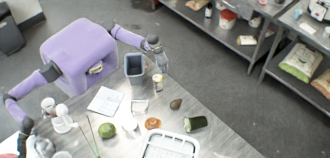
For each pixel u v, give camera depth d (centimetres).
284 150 237.6
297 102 270.5
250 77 292.3
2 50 311.8
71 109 167.8
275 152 236.6
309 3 219.2
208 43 327.6
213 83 287.5
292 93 277.8
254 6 228.9
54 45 160.9
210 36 335.6
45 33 343.3
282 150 237.6
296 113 262.2
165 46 325.1
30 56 316.9
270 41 291.4
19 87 152.8
